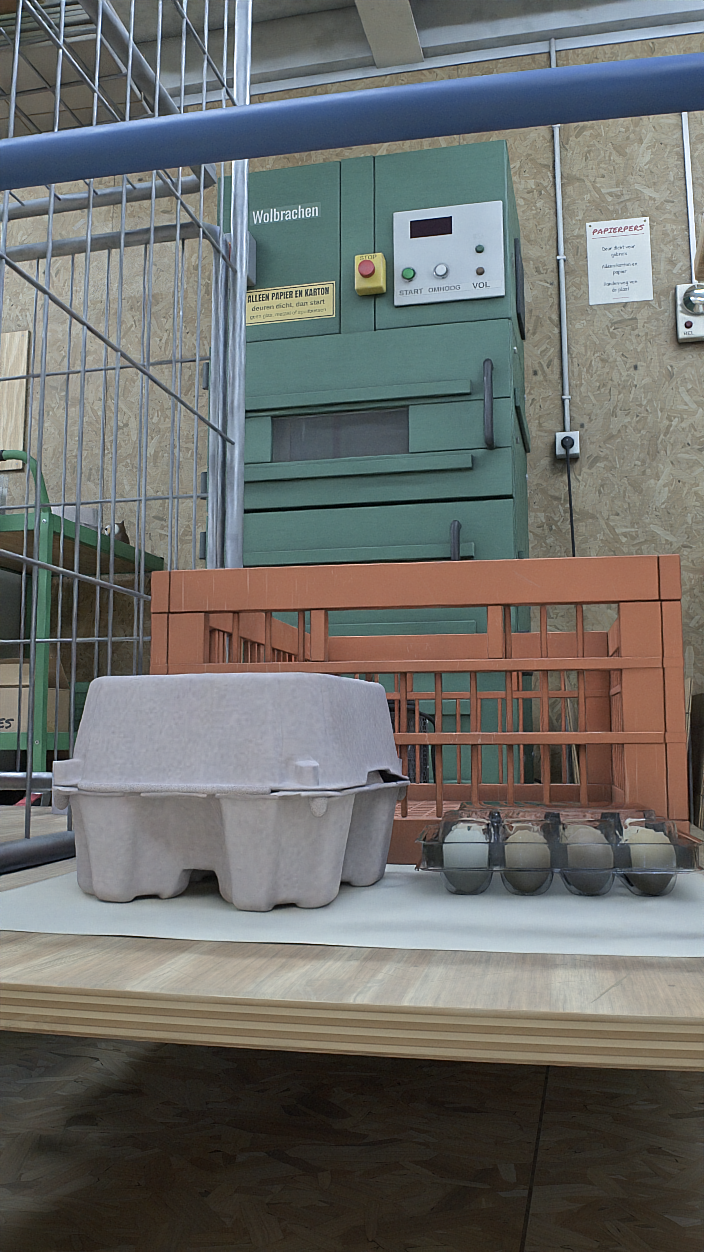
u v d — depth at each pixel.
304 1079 0.742
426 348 2.534
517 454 2.586
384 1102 0.694
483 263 2.555
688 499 2.942
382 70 3.309
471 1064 0.775
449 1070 0.761
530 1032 0.308
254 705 0.485
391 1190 0.555
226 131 0.375
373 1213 0.528
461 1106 0.685
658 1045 0.301
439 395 2.503
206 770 0.485
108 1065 0.771
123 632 3.308
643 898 0.514
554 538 3.020
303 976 0.352
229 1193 0.551
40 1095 0.703
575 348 3.066
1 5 0.937
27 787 0.745
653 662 0.644
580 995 0.324
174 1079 0.741
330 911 0.483
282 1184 0.563
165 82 3.432
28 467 1.278
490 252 2.554
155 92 1.003
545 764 0.657
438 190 2.617
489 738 0.657
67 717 2.810
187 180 1.235
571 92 0.351
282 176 2.725
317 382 2.591
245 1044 0.325
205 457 3.308
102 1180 0.566
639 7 3.072
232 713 0.488
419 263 2.595
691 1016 0.300
